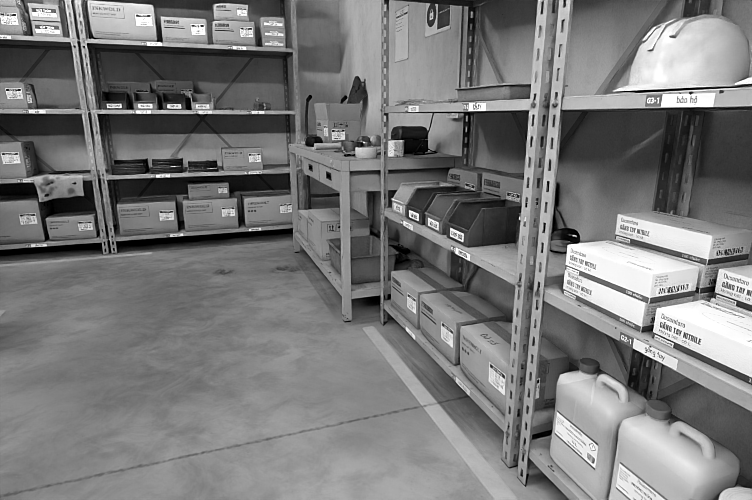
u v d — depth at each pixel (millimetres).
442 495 1319
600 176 1615
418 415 1672
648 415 1027
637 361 1496
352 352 2117
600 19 1558
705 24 907
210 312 2546
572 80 1697
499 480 1374
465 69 2358
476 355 1600
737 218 1210
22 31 3151
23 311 2556
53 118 3734
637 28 1432
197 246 3834
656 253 1091
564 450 1223
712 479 899
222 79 4066
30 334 2287
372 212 3785
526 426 1344
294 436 1561
